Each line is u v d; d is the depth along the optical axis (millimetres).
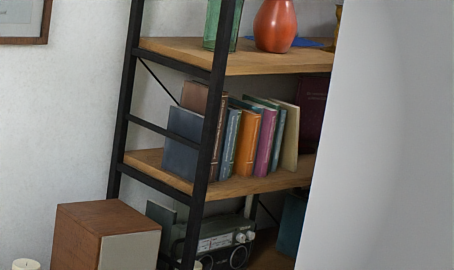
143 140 2589
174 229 2476
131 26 2402
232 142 2336
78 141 2453
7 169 2342
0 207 2361
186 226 2483
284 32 2407
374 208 2023
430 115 1891
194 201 2240
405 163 1949
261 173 2415
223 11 2127
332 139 2117
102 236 2125
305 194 2925
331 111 2115
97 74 2430
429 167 1898
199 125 2278
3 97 2277
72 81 2389
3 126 2300
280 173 2476
